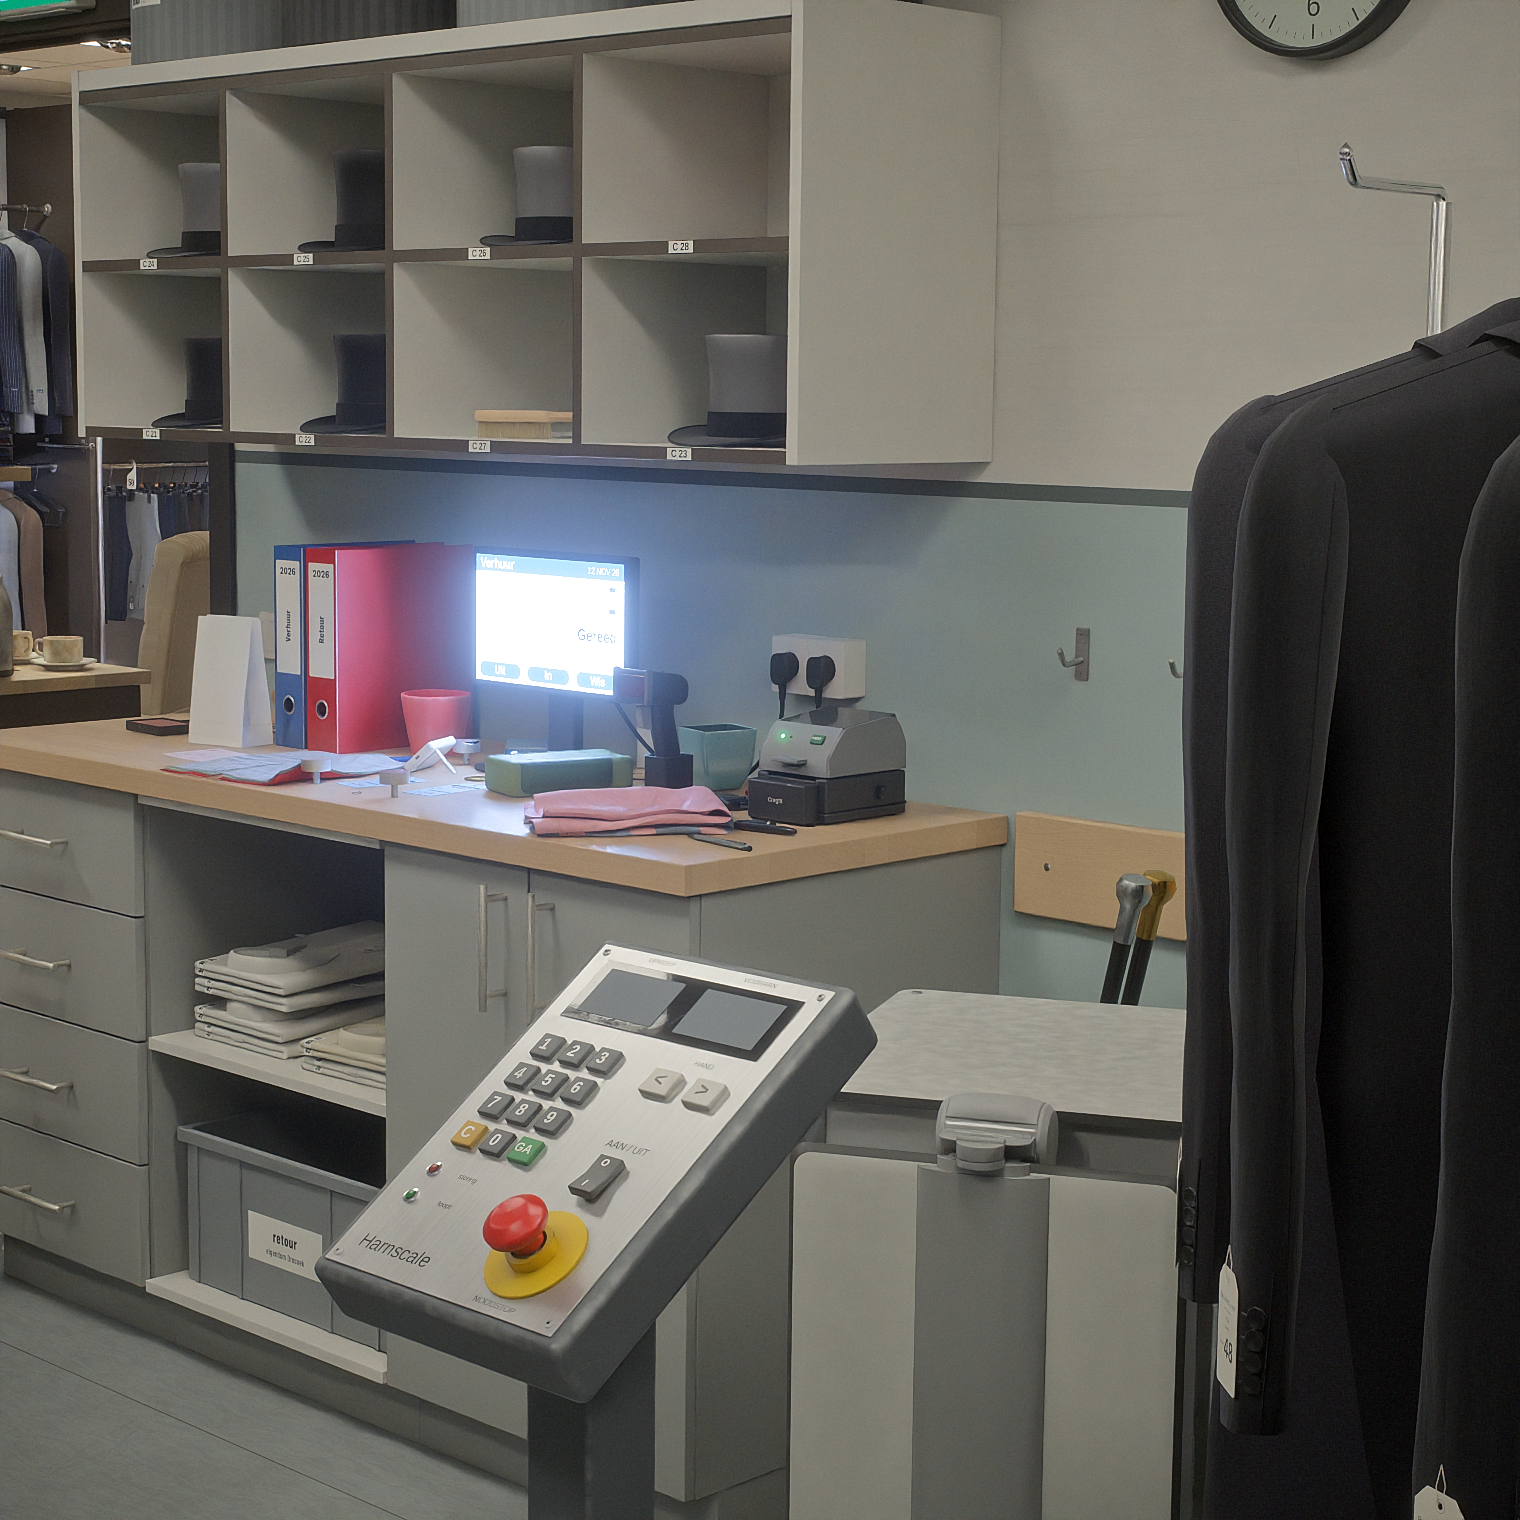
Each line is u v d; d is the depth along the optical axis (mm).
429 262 4158
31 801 4578
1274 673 1672
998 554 3941
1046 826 3897
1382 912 1711
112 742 4625
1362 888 1711
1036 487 3885
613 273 3947
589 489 4499
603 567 4221
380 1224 1805
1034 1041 2802
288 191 4524
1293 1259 1732
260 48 4518
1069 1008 2952
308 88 4390
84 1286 4703
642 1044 1843
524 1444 3957
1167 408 3726
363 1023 4300
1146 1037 2825
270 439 4420
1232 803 1714
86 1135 4549
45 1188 4647
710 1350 3656
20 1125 4691
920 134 3763
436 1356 3978
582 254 3901
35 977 4614
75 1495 3917
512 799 4054
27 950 4624
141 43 4580
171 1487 3949
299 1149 4603
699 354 4079
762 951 3652
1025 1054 2748
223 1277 4408
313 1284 4249
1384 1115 1729
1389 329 3490
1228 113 3623
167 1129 4471
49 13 5351
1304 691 1666
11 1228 4730
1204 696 1959
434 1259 1755
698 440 3864
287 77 4314
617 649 4215
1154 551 3759
